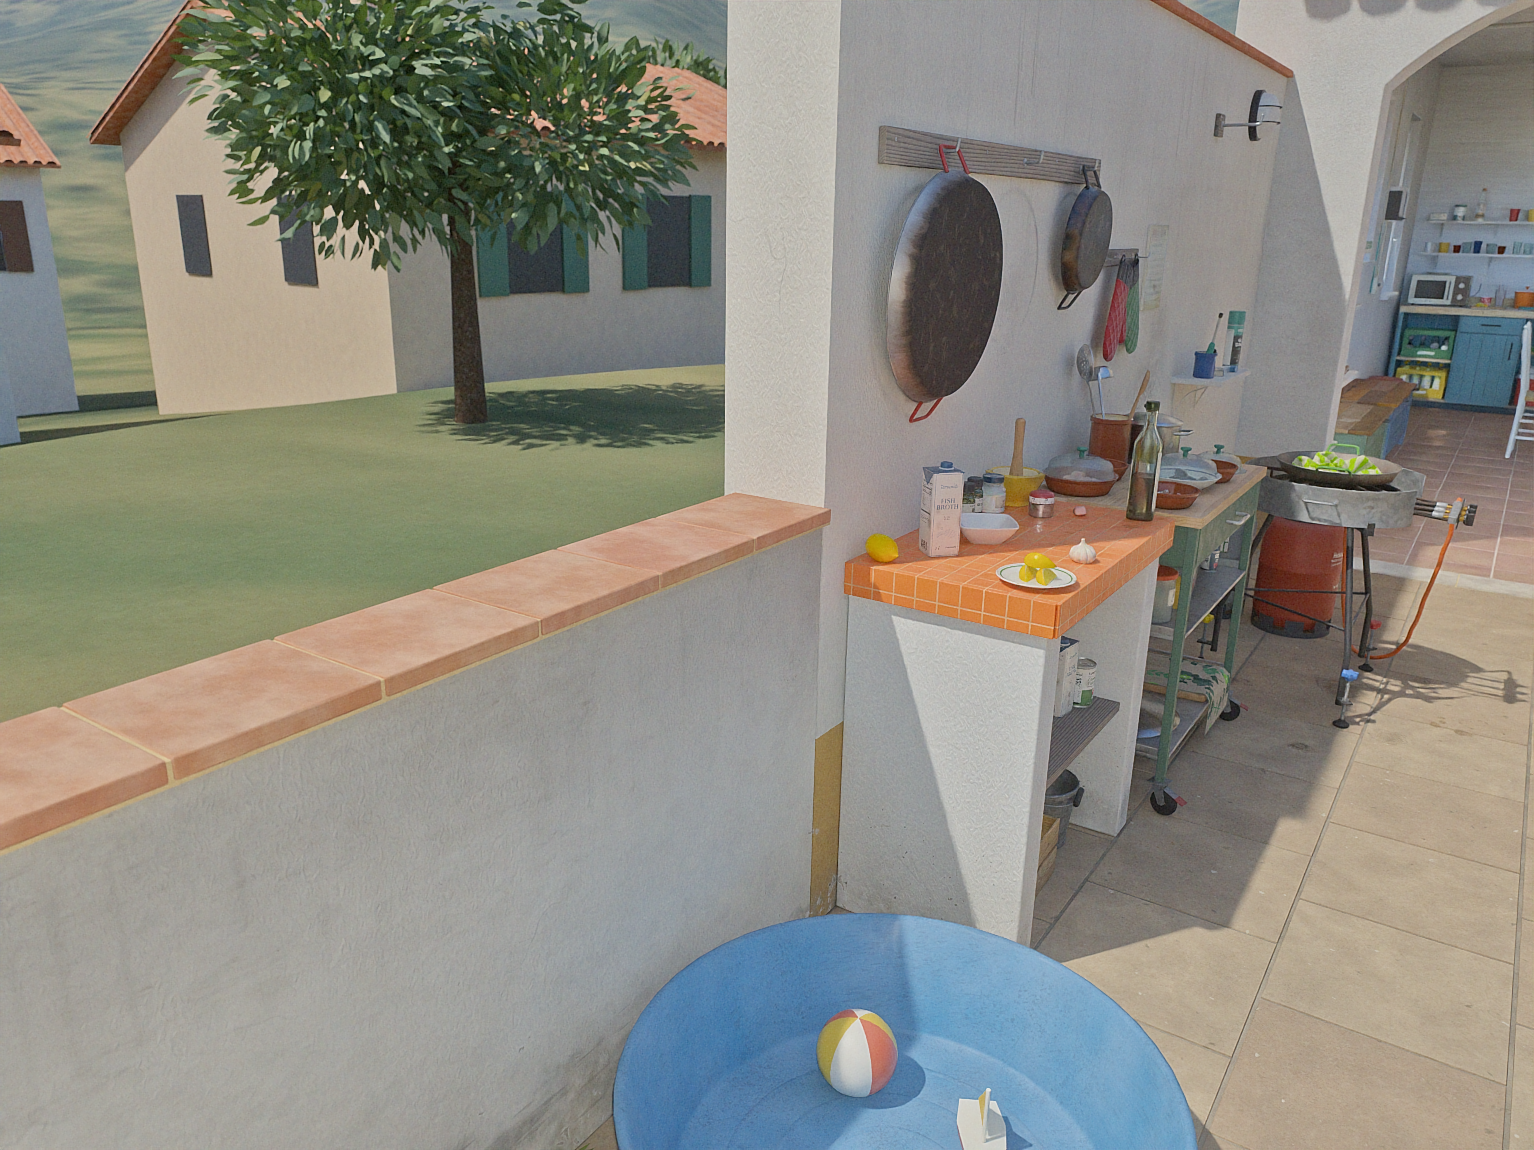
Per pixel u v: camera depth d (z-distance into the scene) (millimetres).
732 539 2048
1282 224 5214
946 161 2429
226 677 1407
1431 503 3725
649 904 2030
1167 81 3648
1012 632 2246
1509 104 9899
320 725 1351
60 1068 1178
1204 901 2721
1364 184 4995
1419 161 9938
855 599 2439
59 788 1131
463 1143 1727
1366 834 3034
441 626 1593
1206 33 3911
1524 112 9854
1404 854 2940
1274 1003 2374
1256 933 2601
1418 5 4735
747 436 2361
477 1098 1735
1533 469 7733
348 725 1405
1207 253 4458
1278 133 5119
